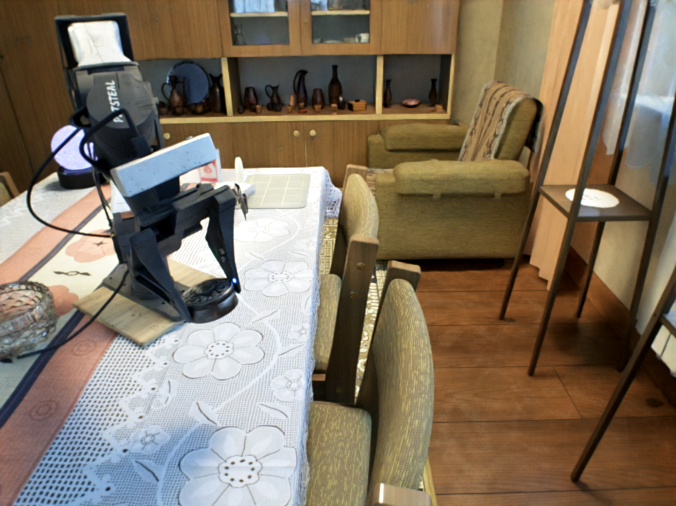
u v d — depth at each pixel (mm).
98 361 647
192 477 489
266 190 1207
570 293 2116
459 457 1373
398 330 705
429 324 1936
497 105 2223
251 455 514
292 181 1263
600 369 1682
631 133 1593
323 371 1087
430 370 626
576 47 1393
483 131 2355
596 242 1760
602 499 1240
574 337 1844
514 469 1332
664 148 1335
